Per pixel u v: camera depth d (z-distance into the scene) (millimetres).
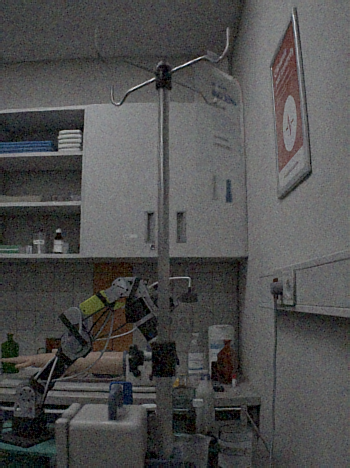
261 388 1684
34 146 2165
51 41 2304
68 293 2338
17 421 1194
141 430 645
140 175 2080
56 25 2152
